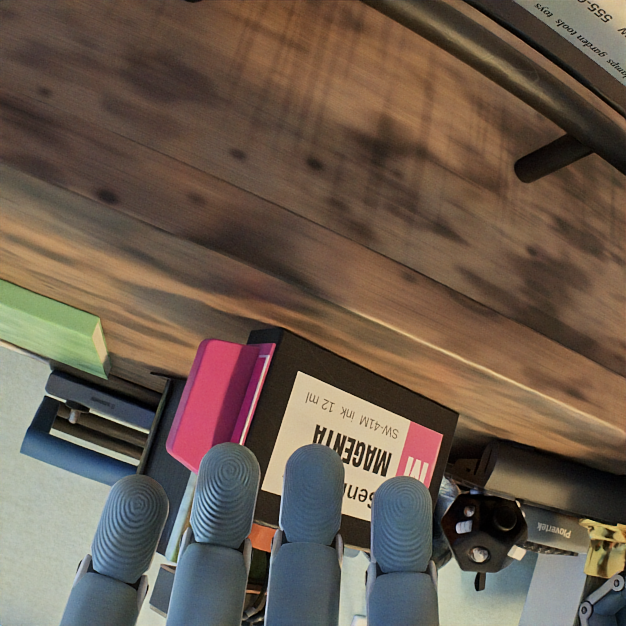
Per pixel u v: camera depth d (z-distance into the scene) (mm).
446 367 173
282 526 138
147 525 111
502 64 160
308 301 155
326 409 190
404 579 125
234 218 145
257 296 164
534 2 355
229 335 217
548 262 210
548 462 244
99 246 164
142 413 492
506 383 170
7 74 150
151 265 166
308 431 186
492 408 204
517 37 226
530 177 207
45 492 546
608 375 184
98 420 518
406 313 158
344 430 194
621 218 231
